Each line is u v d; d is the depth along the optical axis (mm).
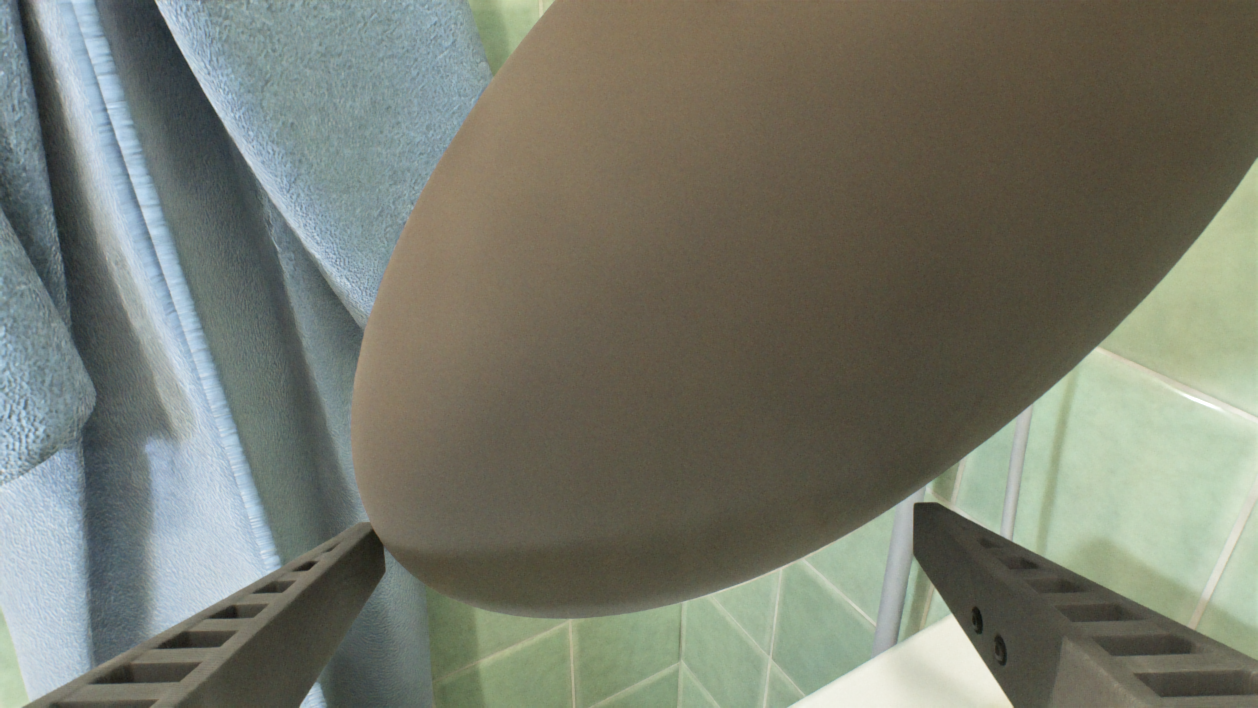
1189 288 401
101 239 411
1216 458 411
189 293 396
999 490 532
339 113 432
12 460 370
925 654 372
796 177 76
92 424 484
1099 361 451
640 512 103
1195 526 429
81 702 86
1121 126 82
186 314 399
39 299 371
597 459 94
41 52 369
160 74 408
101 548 516
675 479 98
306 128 415
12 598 495
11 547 476
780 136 76
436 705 831
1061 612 98
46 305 375
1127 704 77
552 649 884
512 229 85
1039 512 510
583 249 82
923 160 77
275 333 507
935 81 74
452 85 487
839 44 74
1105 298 107
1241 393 393
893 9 74
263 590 116
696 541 113
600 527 105
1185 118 87
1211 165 98
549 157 82
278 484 497
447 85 485
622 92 79
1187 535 434
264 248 482
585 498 99
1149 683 82
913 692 354
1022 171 80
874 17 74
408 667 663
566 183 81
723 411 90
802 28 75
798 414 93
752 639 860
